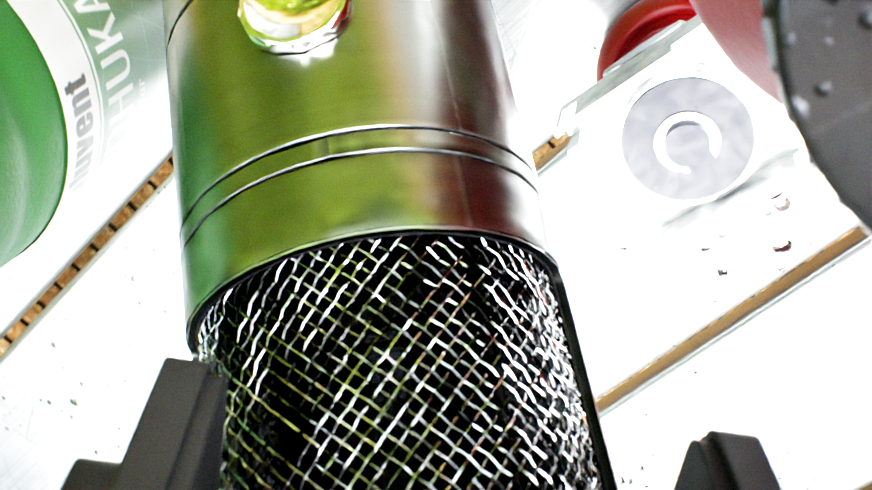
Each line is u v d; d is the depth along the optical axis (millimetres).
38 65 189
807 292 304
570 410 137
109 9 212
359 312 127
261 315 133
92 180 217
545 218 150
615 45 269
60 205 206
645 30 267
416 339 125
